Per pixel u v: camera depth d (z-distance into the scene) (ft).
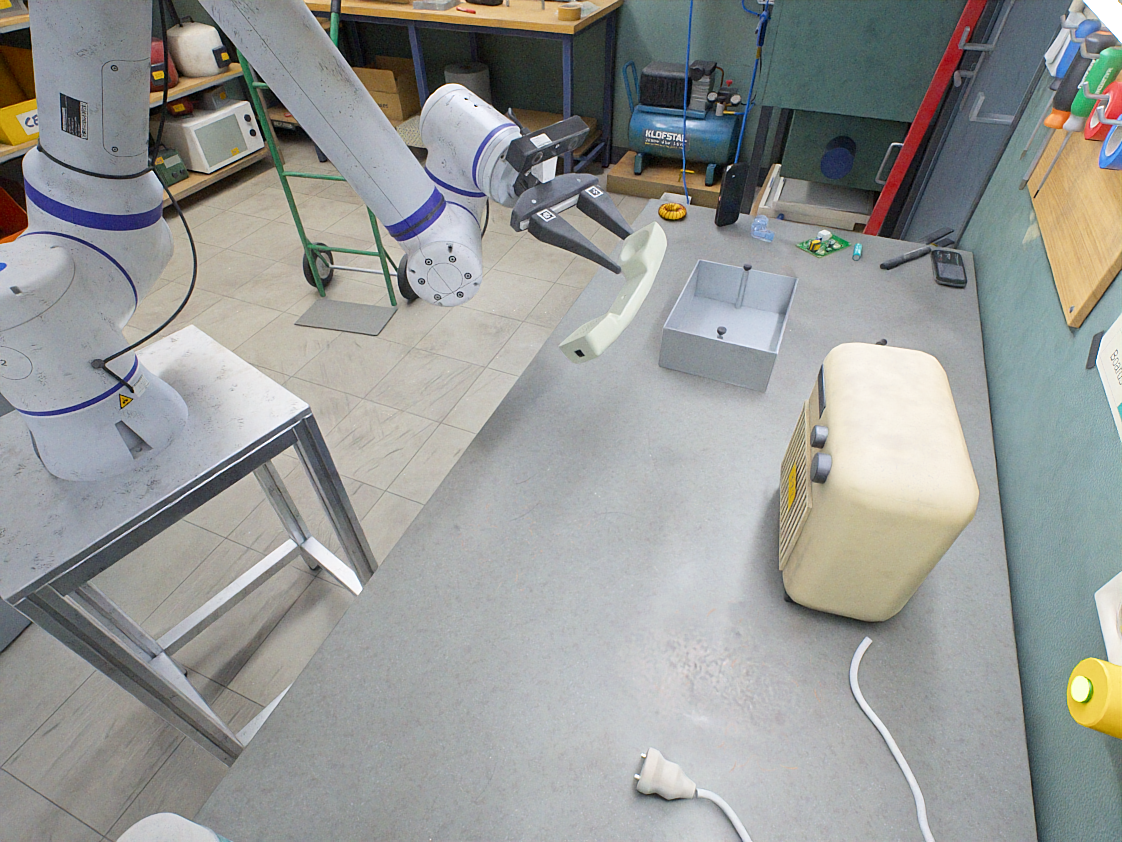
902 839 1.657
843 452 1.714
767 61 7.245
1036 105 3.571
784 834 1.668
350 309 8.449
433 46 11.948
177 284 9.002
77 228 2.682
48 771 4.320
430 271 2.571
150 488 2.788
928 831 1.652
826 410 1.911
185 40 9.974
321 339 7.987
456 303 2.700
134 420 2.827
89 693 4.711
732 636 2.079
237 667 4.847
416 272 2.567
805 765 1.790
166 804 4.166
